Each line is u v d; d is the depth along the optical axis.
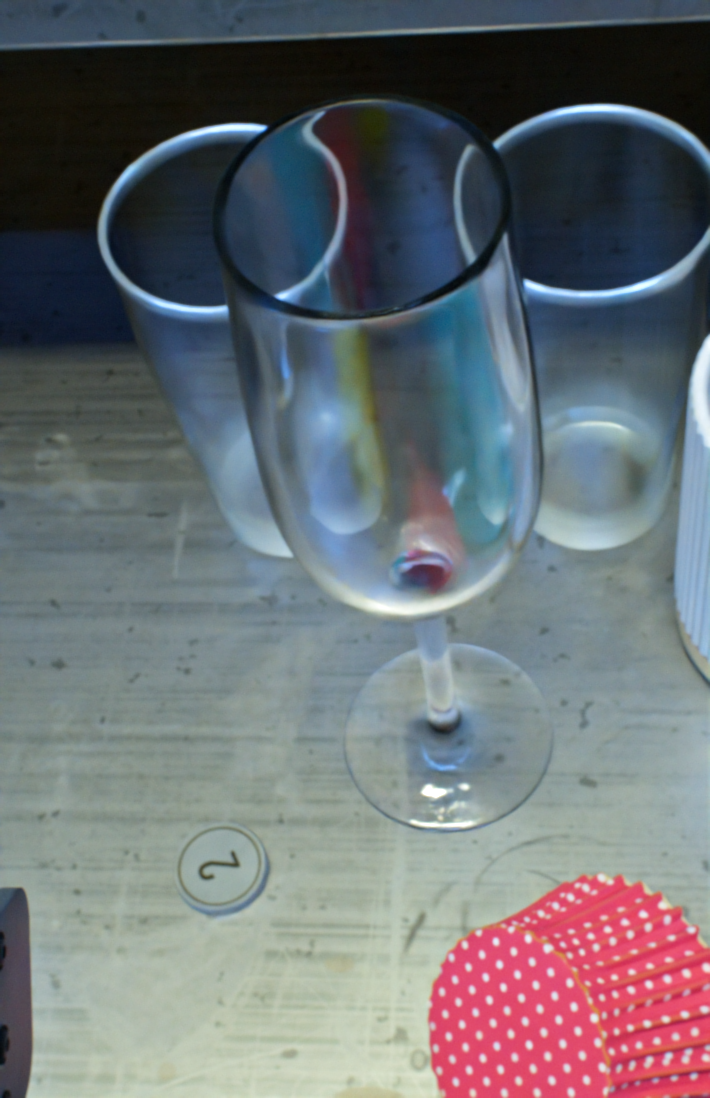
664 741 0.476
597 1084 0.364
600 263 0.567
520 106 0.608
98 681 0.505
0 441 0.556
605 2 0.409
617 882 0.404
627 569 0.505
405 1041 0.440
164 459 0.545
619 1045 0.366
